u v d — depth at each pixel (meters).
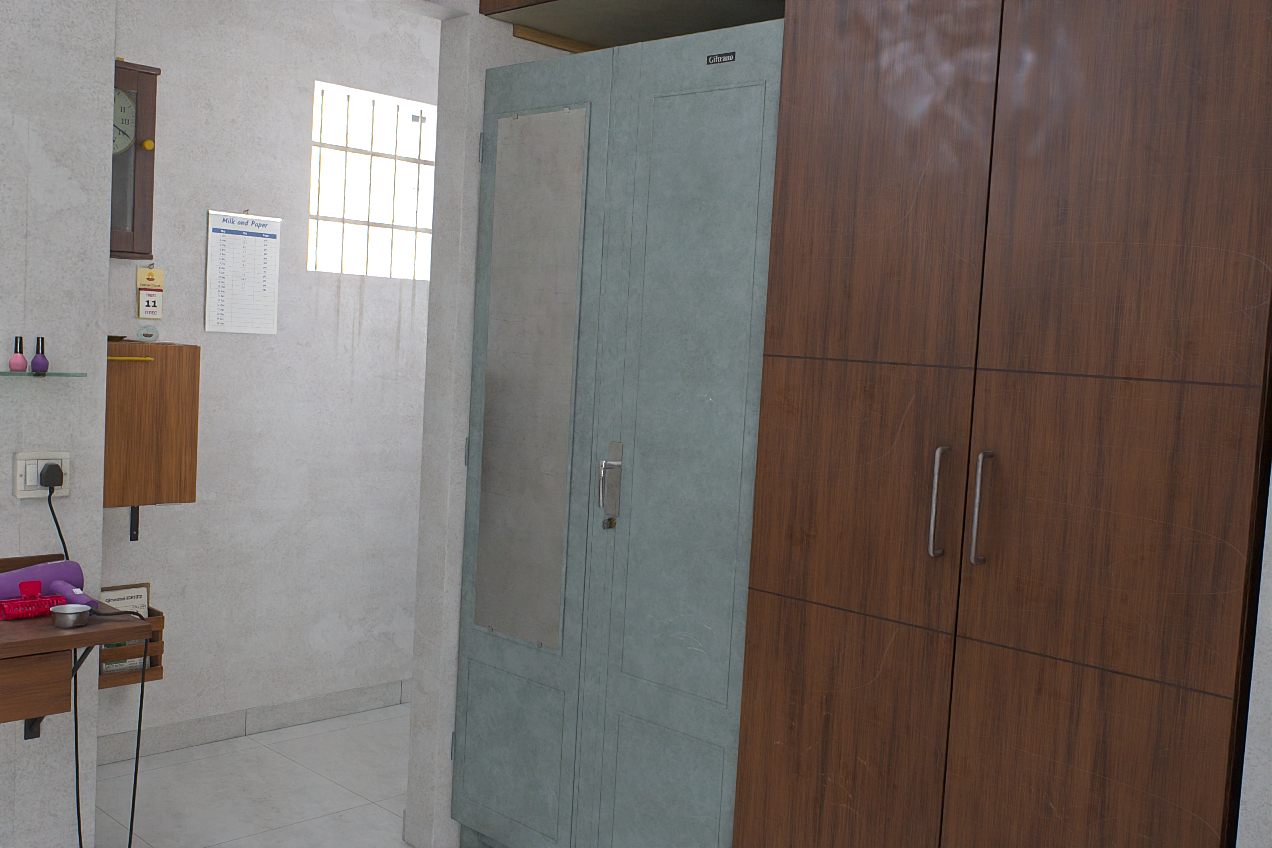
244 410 3.931
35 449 2.402
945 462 2.175
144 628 2.172
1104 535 1.980
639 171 2.707
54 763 2.482
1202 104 1.868
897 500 2.244
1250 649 1.878
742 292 2.512
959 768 2.163
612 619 2.781
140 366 3.434
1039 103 2.047
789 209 2.403
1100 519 1.984
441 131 3.126
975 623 2.139
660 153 2.664
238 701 4.006
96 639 2.113
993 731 2.118
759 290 2.482
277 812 3.416
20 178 2.339
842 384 2.323
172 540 3.799
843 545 2.326
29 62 2.332
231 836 3.242
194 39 3.708
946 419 2.173
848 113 2.307
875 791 2.283
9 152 2.321
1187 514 1.890
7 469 2.369
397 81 4.224
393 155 4.377
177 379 3.513
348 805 3.494
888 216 2.250
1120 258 1.957
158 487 3.501
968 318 2.142
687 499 2.621
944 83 2.168
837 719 2.339
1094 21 1.982
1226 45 1.843
